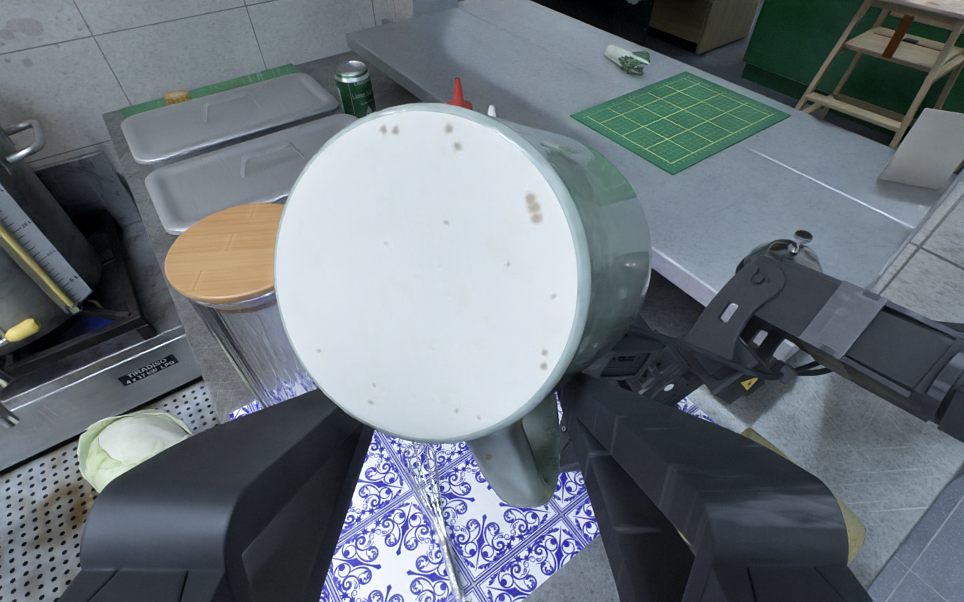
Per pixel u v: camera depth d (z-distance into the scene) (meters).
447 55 1.018
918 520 0.474
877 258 0.592
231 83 1.107
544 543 0.460
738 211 0.656
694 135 0.786
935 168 0.669
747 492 0.070
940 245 0.515
